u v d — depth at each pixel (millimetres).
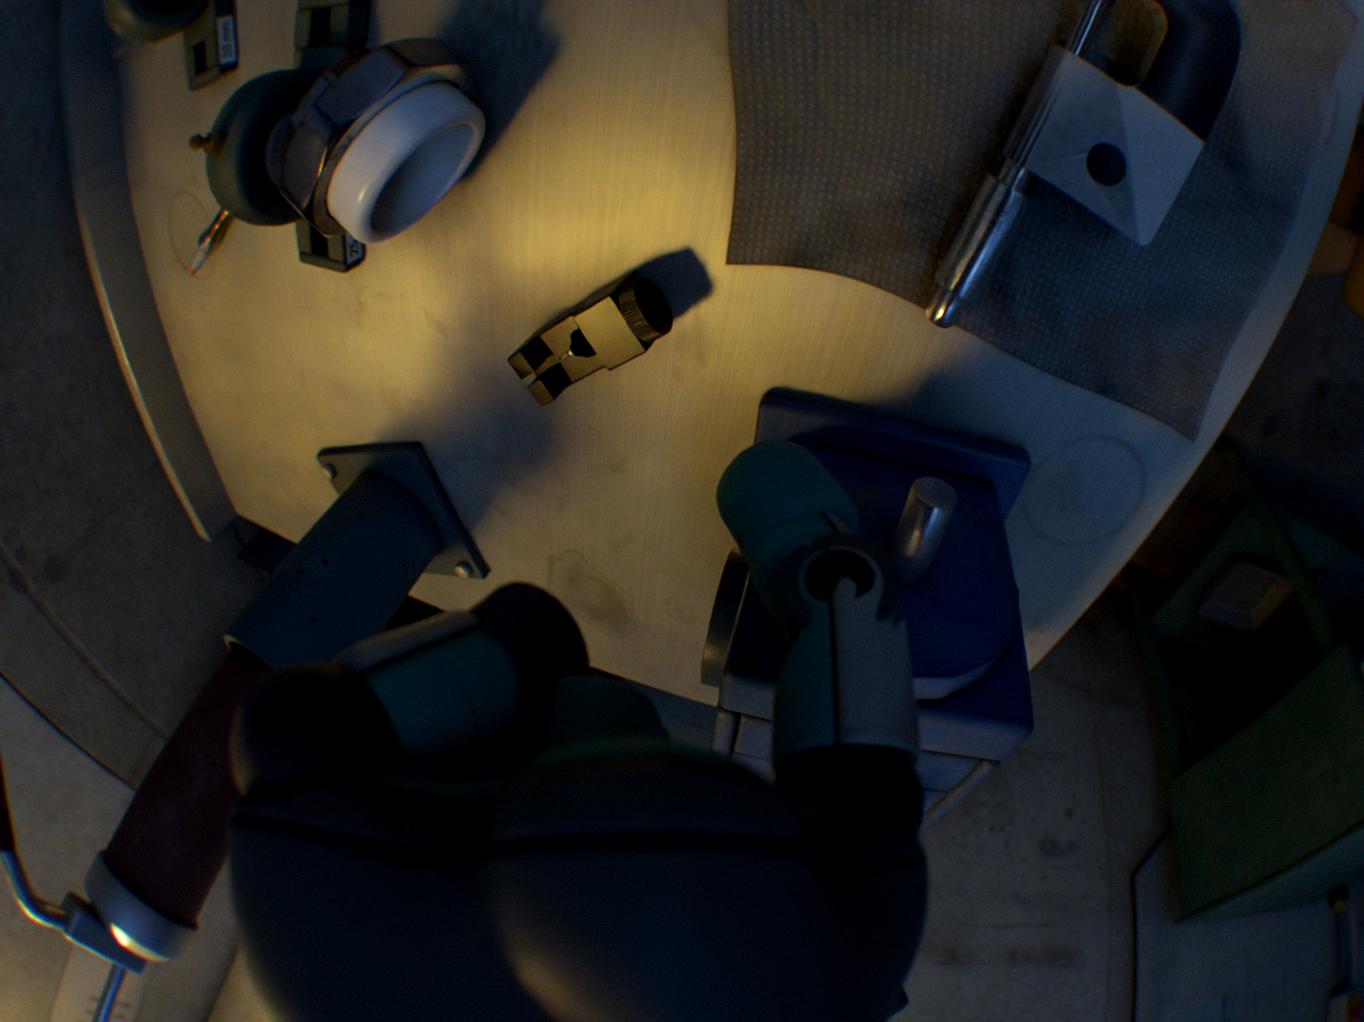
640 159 186
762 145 171
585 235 212
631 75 165
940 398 218
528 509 328
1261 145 104
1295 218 113
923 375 214
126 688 347
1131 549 233
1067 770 915
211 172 144
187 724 200
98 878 122
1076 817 840
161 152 211
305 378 309
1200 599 1002
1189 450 191
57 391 237
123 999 237
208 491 418
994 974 632
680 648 379
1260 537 848
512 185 203
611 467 290
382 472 333
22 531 220
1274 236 121
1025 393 204
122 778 337
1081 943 655
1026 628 286
